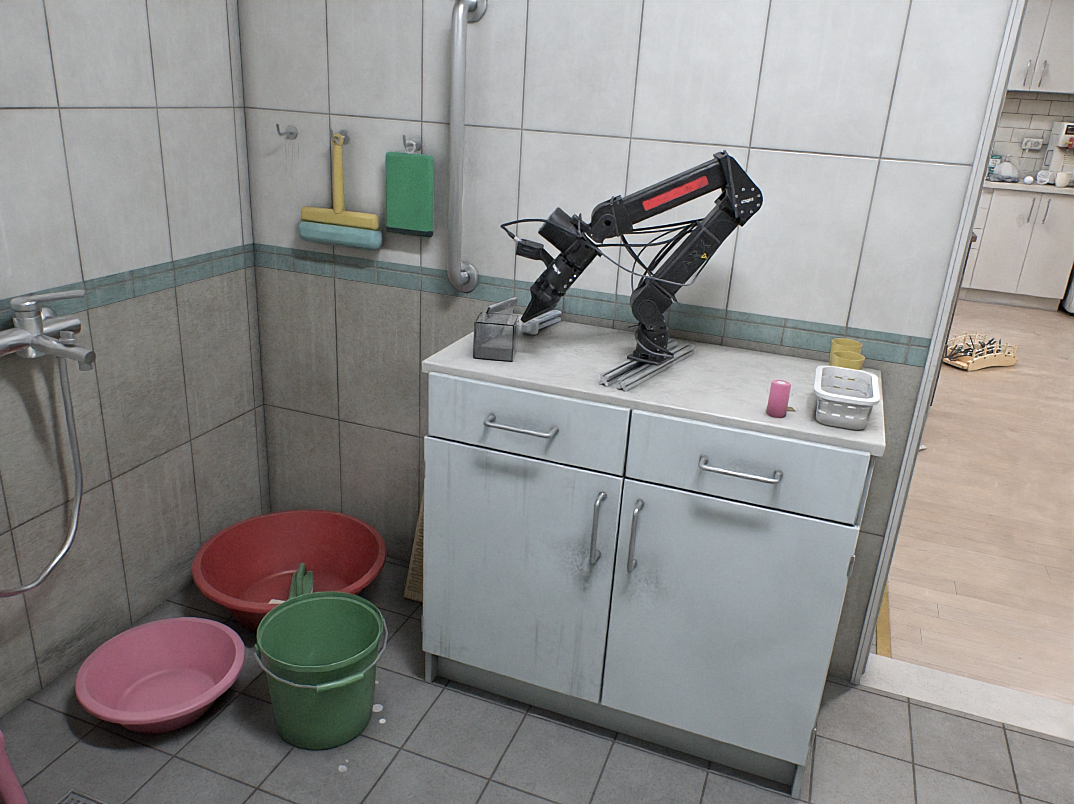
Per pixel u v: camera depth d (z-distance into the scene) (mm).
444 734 1738
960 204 1576
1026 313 5749
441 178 1937
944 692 1953
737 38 1622
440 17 1817
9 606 1682
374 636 1761
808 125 1626
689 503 1487
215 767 1621
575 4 1708
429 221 1941
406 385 2157
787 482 1410
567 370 1601
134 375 1884
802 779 1611
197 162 1950
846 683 1965
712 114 1682
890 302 1676
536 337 1798
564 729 1771
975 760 1756
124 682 1798
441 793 1594
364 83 1930
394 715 1781
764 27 1599
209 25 1910
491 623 1737
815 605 1463
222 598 1889
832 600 1449
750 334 1796
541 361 1644
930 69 1524
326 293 2154
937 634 2176
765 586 1486
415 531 2301
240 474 2308
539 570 1650
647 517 1526
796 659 1511
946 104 1533
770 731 1579
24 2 1489
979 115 1520
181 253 1953
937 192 1584
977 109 1518
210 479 2193
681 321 1841
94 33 1633
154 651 1857
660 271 1563
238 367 2219
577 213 1848
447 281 2016
